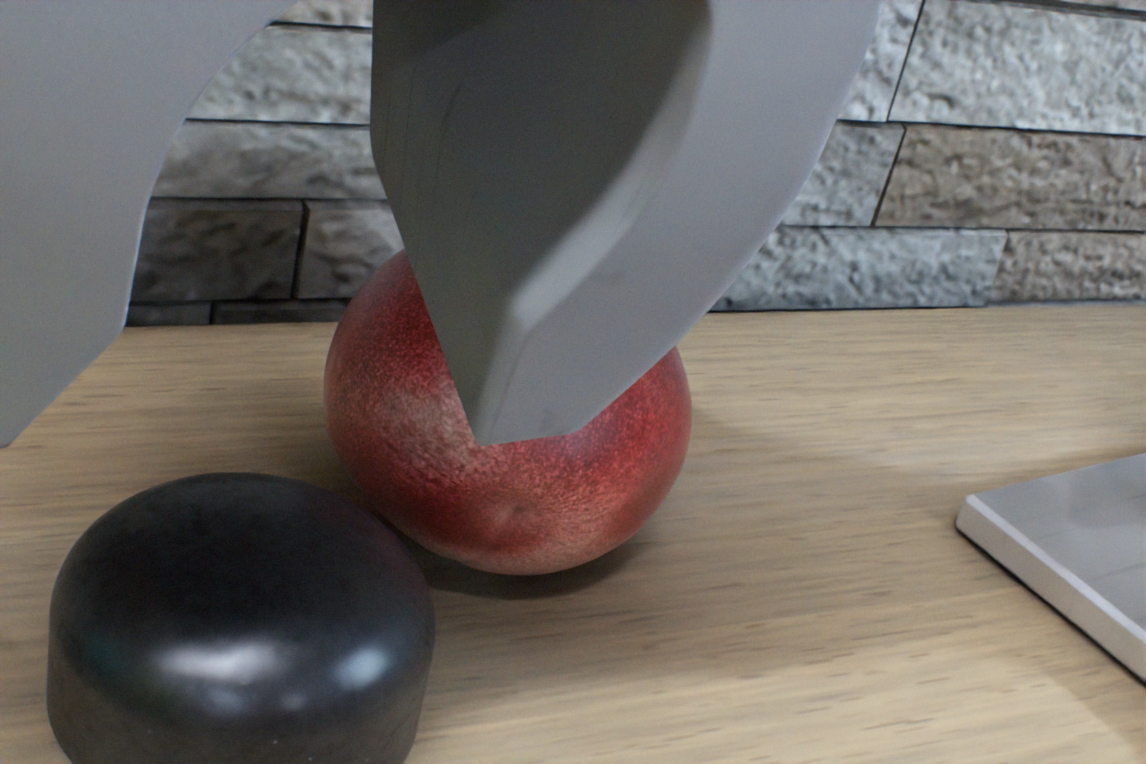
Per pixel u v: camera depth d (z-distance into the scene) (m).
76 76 0.118
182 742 0.218
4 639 0.256
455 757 0.255
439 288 0.195
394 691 0.231
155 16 0.116
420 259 0.202
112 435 0.314
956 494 0.368
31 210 0.129
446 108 0.185
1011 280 0.500
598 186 0.157
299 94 0.362
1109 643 0.319
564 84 0.165
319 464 0.321
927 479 0.371
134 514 0.237
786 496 0.350
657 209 0.151
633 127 0.152
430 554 0.303
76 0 0.113
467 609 0.290
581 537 0.279
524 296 0.165
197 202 0.366
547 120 0.167
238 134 0.361
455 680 0.272
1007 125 0.463
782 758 0.272
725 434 0.369
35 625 0.260
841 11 0.137
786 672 0.294
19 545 0.278
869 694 0.294
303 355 0.359
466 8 0.186
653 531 0.326
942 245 0.476
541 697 0.273
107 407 0.323
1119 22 0.460
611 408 0.270
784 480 0.356
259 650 0.219
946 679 0.303
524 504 0.272
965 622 0.321
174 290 0.373
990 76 0.450
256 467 0.315
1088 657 0.320
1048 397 0.426
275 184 0.372
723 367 0.399
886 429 0.389
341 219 0.383
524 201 0.168
